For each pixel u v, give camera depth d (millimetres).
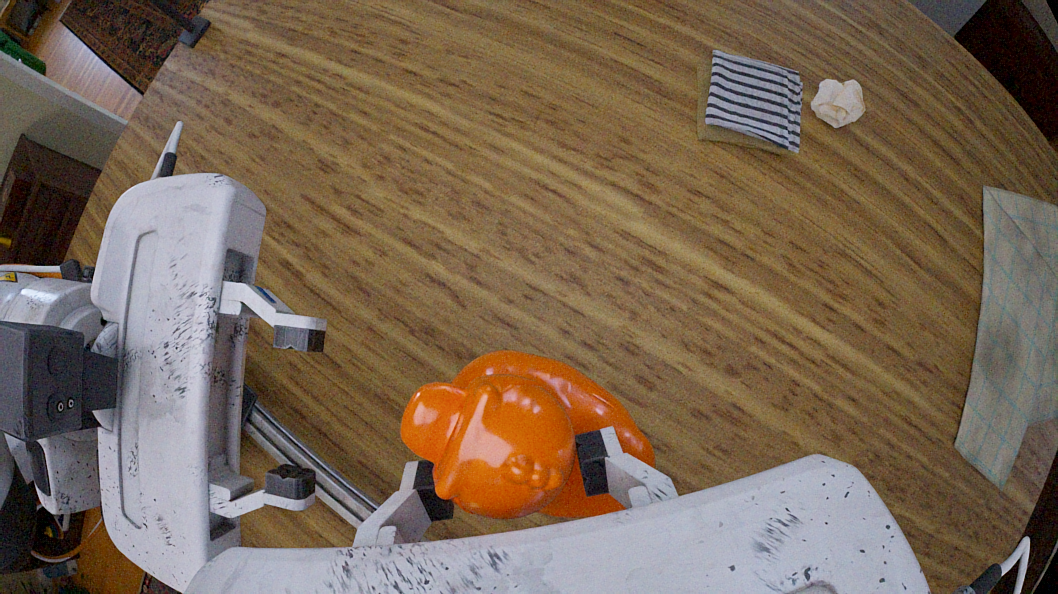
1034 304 384
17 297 150
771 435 438
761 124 475
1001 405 381
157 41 1831
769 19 501
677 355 466
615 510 165
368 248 532
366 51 576
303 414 517
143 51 1845
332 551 111
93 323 173
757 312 459
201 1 1813
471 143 532
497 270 506
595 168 506
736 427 446
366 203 541
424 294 514
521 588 93
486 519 470
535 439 130
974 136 434
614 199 498
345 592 96
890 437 413
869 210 452
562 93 525
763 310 458
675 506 106
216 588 96
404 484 146
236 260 193
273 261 551
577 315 487
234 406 187
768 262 464
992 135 427
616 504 164
